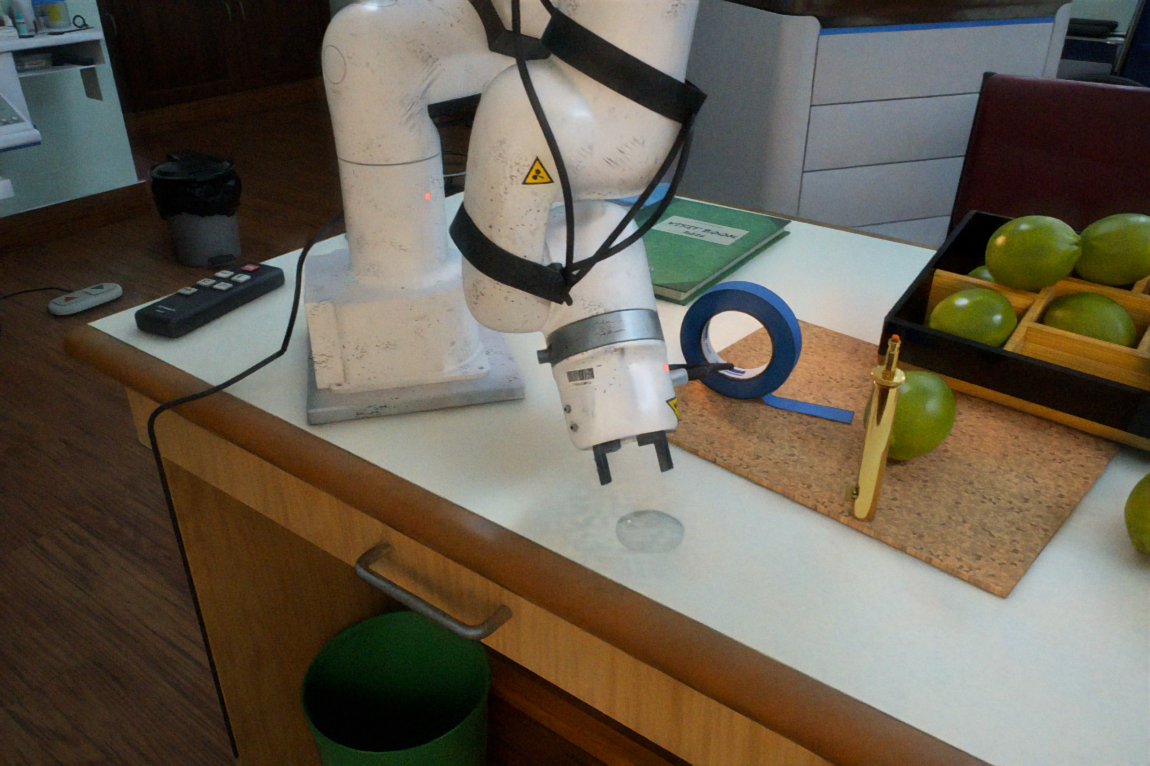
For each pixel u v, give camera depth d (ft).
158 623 5.179
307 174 13.008
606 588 1.810
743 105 6.898
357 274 2.412
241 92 15.989
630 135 1.722
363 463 2.196
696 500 2.063
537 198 1.726
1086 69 9.330
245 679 3.688
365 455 2.224
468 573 2.123
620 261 1.923
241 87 15.952
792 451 2.211
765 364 2.414
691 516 2.012
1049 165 4.586
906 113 6.748
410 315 2.353
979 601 1.775
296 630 3.843
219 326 2.864
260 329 2.844
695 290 3.082
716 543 1.930
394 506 2.070
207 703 4.677
